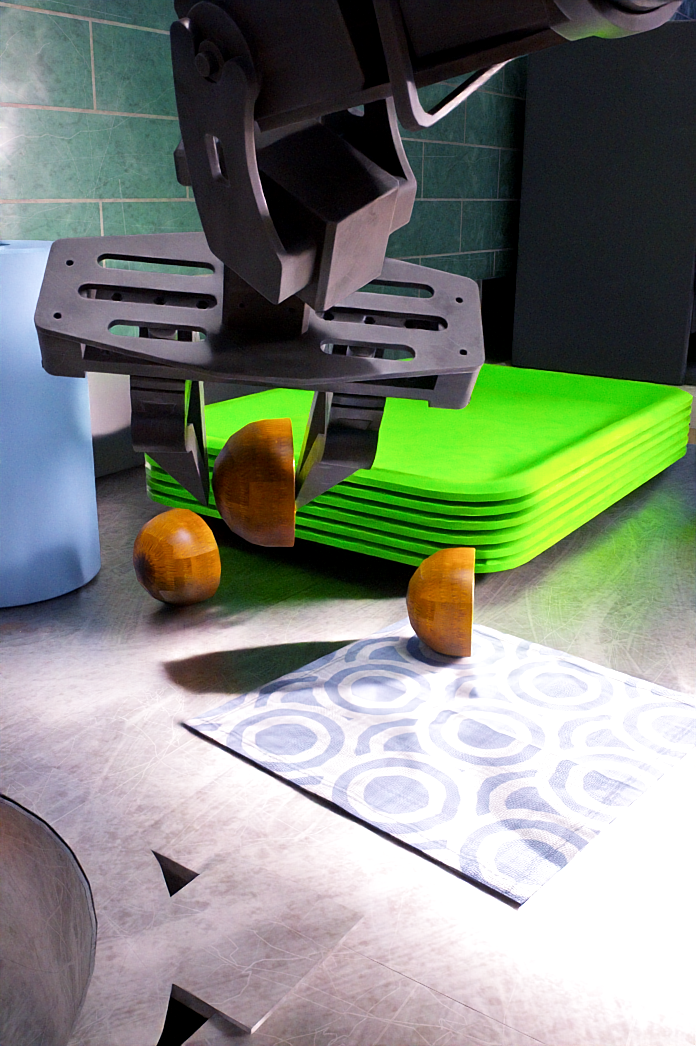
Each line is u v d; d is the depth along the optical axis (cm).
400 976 30.6
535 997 29.8
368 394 35.0
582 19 17.6
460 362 33.6
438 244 122.8
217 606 58.0
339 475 39.3
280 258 26.7
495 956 31.5
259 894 33.9
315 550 67.1
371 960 31.3
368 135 29.1
